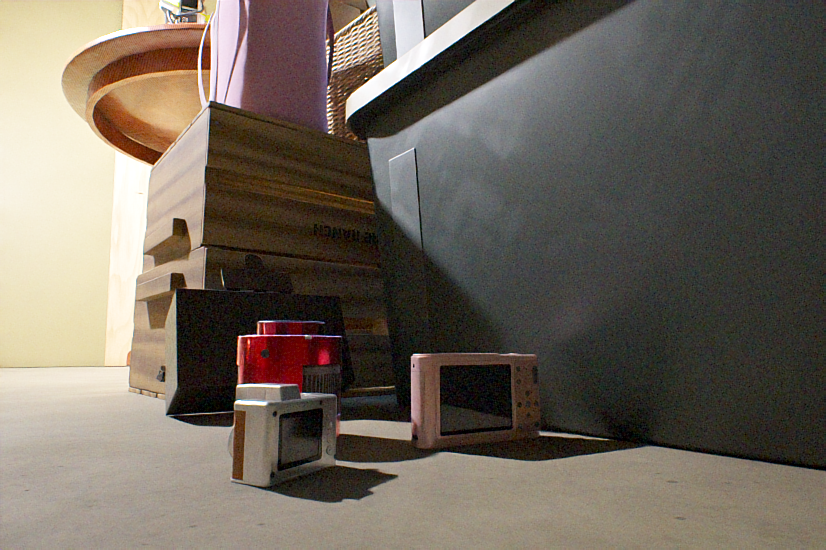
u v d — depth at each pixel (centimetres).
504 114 46.2
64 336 217.6
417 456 32.6
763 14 30.3
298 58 78.1
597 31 38.9
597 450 34.3
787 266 29.4
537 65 43.3
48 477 27.4
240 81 74.6
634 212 36.6
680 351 34.0
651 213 35.6
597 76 38.9
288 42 77.6
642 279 36.1
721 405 32.1
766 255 30.2
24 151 225.1
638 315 36.3
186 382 48.7
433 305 53.9
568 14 40.9
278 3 77.8
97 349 223.9
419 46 52.6
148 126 193.9
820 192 28.2
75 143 238.6
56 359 213.9
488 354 38.2
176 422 48.4
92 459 31.9
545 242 42.6
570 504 22.4
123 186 241.1
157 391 72.5
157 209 84.8
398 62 55.5
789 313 29.3
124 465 30.3
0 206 214.9
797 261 29.0
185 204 71.4
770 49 30.0
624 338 37.2
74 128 239.9
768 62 30.1
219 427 45.2
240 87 74.3
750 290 30.8
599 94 38.7
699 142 33.1
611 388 37.9
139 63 145.6
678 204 34.2
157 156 217.7
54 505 22.4
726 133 31.9
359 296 76.0
